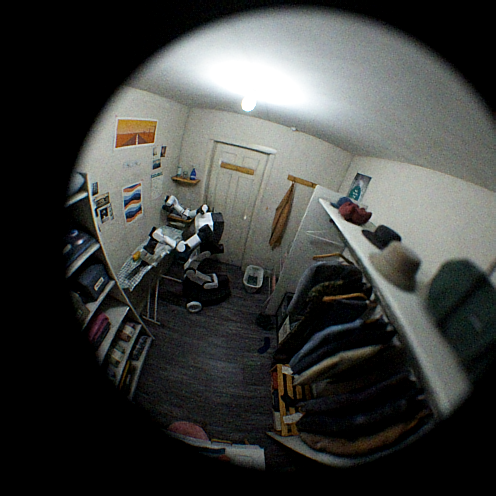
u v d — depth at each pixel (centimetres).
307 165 190.5
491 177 29.3
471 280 26.9
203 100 96.4
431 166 70.5
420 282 60.8
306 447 37.6
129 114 52.7
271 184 199.1
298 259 164.7
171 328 134.9
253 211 220.9
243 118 149.5
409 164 95.3
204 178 180.3
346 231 80.9
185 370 104.2
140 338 93.0
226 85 60.7
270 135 165.5
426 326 34.6
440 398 14.0
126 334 70.8
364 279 122.8
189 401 78.2
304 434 44.6
